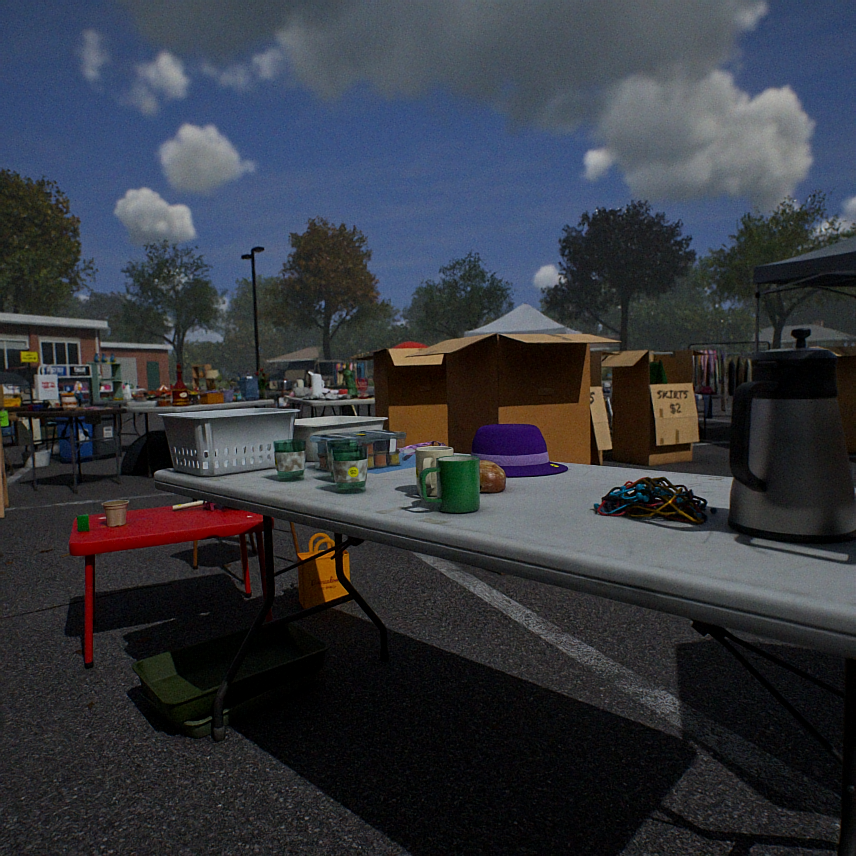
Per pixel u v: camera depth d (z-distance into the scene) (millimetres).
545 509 1136
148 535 2226
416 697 1932
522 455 1528
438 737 1717
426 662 2165
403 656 2215
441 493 1127
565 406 3140
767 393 916
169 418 1683
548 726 1756
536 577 890
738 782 1499
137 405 6089
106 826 1407
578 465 1648
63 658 2272
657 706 1844
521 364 3032
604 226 42569
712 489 1280
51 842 1362
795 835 1326
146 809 1459
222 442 1615
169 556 3552
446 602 2726
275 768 1599
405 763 1606
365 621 2539
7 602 2871
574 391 3155
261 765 1613
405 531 1065
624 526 999
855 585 708
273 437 1720
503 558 929
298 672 1936
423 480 1109
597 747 1652
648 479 1096
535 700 1896
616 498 1087
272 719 1829
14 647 2378
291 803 1467
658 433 6269
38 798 1508
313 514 1241
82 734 1777
